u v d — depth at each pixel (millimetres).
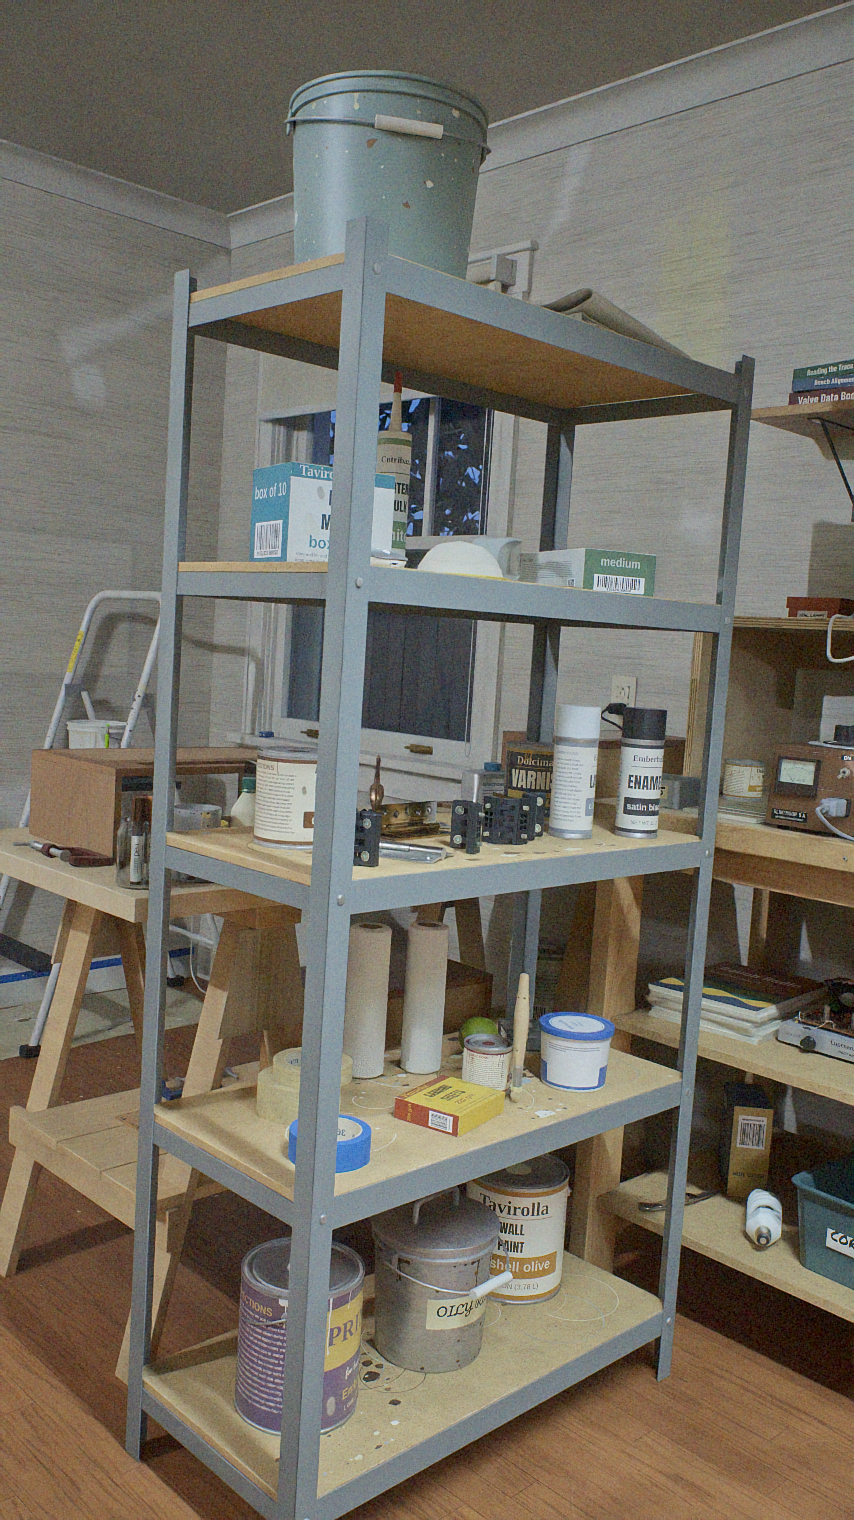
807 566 2628
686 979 2017
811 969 2640
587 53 2736
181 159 3501
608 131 2961
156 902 1698
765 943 2590
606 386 1969
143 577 3964
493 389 2045
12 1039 3495
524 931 2262
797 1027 2124
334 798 1427
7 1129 2881
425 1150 1649
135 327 3851
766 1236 2080
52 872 1921
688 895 2855
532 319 1567
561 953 2817
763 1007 2164
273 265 3899
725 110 2745
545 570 1941
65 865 1959
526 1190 1996
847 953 2581
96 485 3819
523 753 2010
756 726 2544
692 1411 1962
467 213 1587
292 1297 1501
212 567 1596
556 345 1603
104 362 3793
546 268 3116
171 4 2634
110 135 3360
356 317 1383
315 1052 1461
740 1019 2161
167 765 1672
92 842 2050
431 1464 1674
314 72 2910
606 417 2104
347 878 1454
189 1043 3556
